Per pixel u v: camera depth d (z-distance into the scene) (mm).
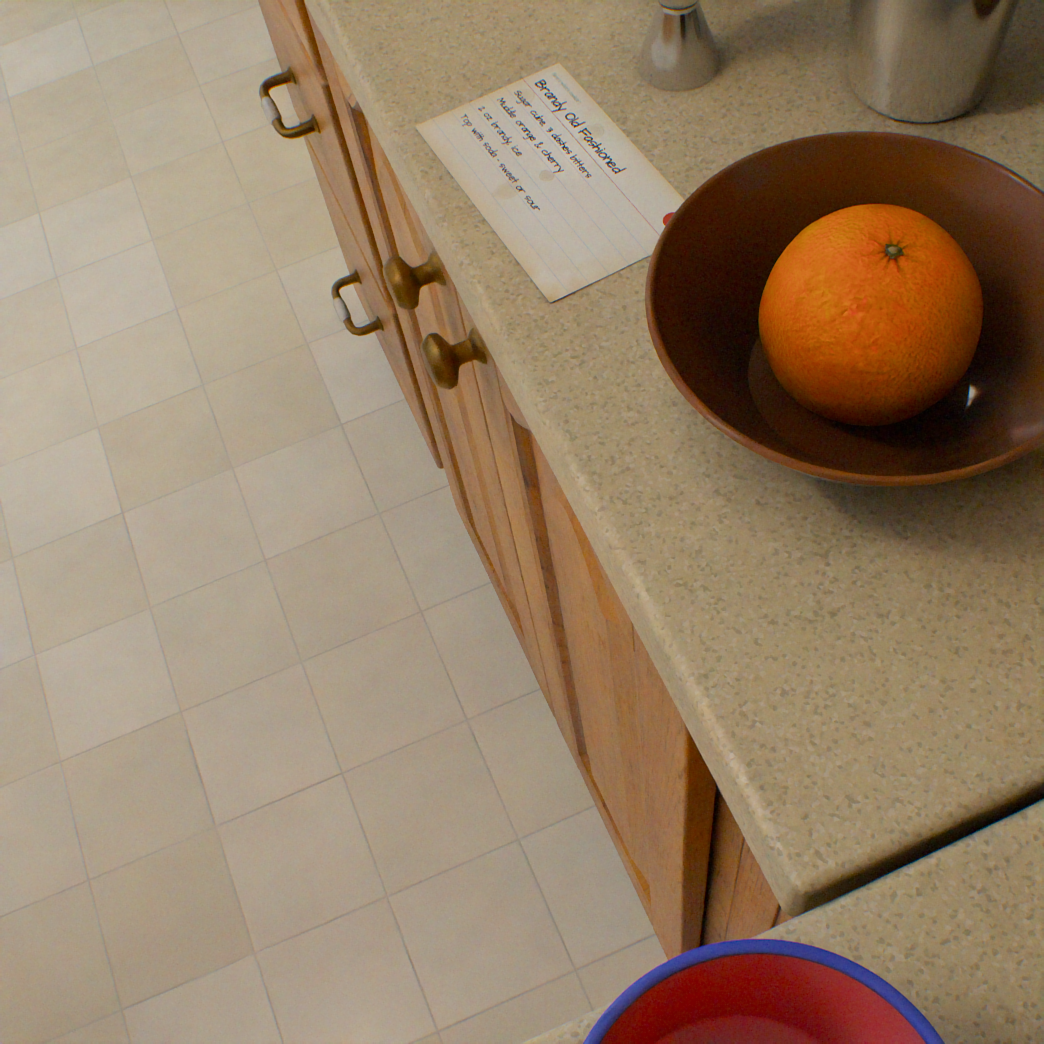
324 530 1535
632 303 496
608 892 1285
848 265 392
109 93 1989
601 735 899
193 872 1338
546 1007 1234
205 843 1353
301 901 1311
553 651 968
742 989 319
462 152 546
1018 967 360
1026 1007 354
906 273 389
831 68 552
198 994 1273
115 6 2105
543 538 798
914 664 410
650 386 475
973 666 407
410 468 1567
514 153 543
